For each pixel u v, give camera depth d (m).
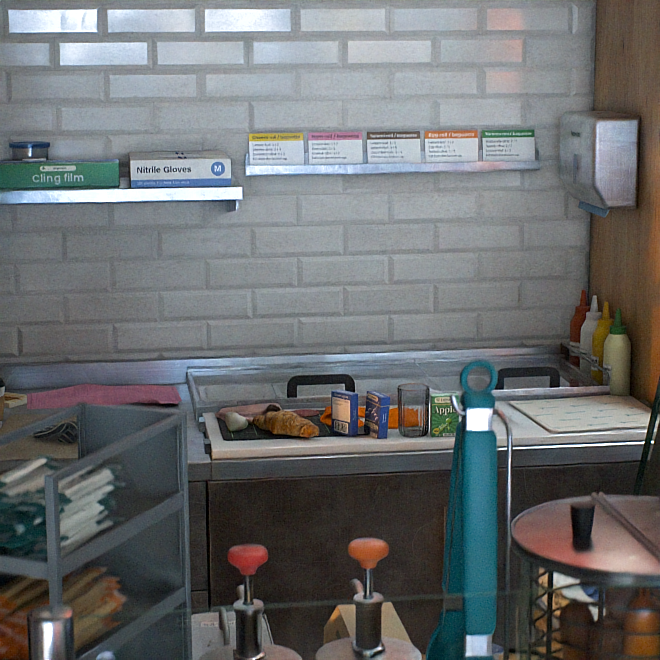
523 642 3.255
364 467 3.129
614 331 3.546
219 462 3.083
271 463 3.099
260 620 1.582
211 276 3.743
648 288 3.457
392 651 1.614
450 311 3.849
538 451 3.176
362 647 1.599
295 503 3.126
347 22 3.677
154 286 3.728
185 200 3.426
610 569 1.241
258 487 3.108
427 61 3.722
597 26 3.752
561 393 3.513
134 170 3.414
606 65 3.694
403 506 3.160
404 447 3.143
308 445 3.117
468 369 1.278
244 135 3.694
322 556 3.155
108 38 3.608
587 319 3.726
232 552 1.564
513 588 3.229
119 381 3.740
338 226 3.768
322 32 3.674
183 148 3.676
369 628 1.594
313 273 3.778
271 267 3.760
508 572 1.278
